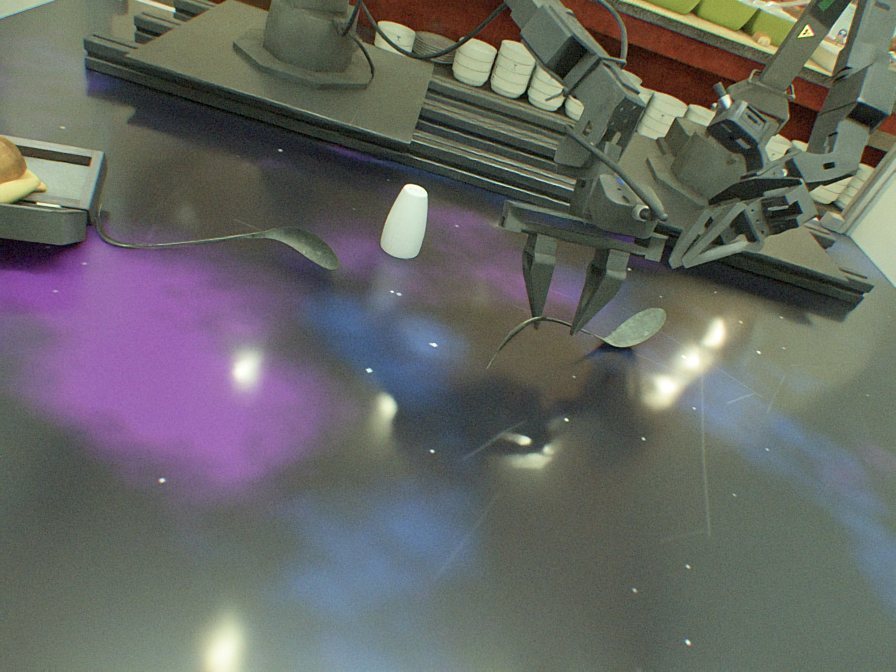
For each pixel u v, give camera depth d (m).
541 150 0.992
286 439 0.456
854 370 0.802
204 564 0.369
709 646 0.427
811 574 0.507
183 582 0.358
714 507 0.533
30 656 0.308
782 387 0.717
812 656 0.446
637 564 0.463
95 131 0.702
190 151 0.729
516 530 0.455
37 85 0.743
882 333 0.919
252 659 0.338
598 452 0.543
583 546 0.461
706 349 0.731
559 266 0.780
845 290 0.961
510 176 0.874
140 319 0.504
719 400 0.659
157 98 0.808
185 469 0.413
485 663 0.374
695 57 1.960
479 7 2.184
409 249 0.681
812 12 0.818
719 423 0.628
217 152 0.746
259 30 0.963
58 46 0.840
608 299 0.569
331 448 0.462
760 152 0.631
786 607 0.473
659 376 0.660
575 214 0.548
